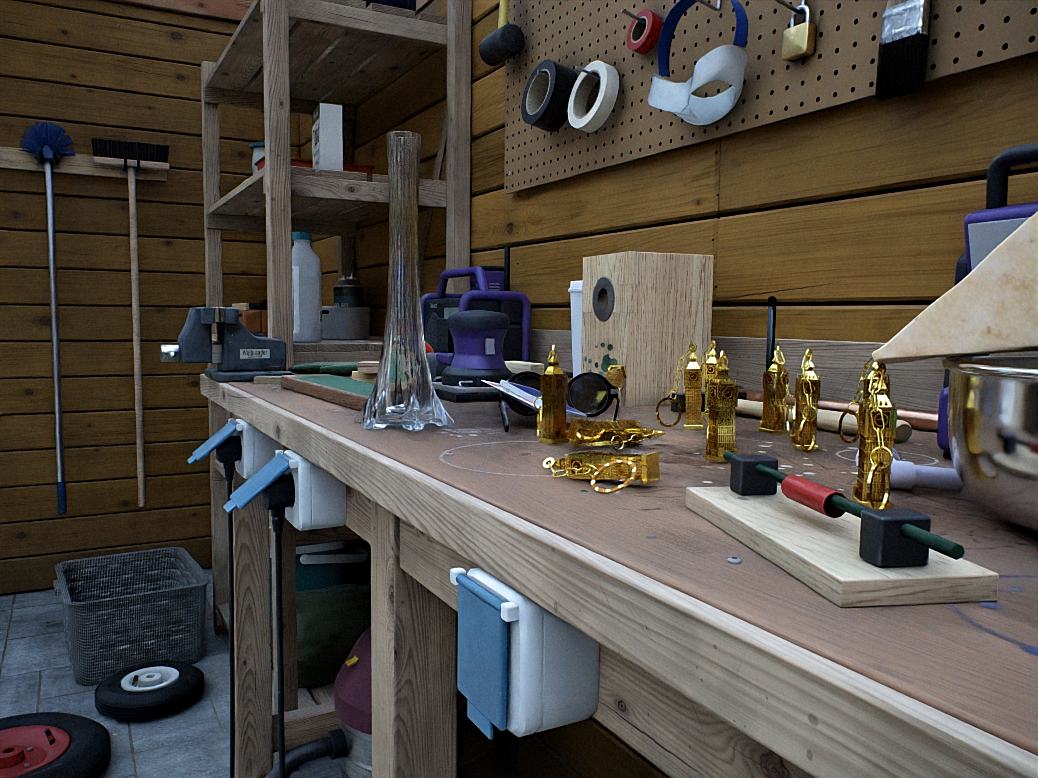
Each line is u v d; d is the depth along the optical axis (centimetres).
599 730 151.7
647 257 105.9
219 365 145.9
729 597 34.2
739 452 71.4
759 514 43.8
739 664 30.8
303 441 88.2
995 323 44.2
